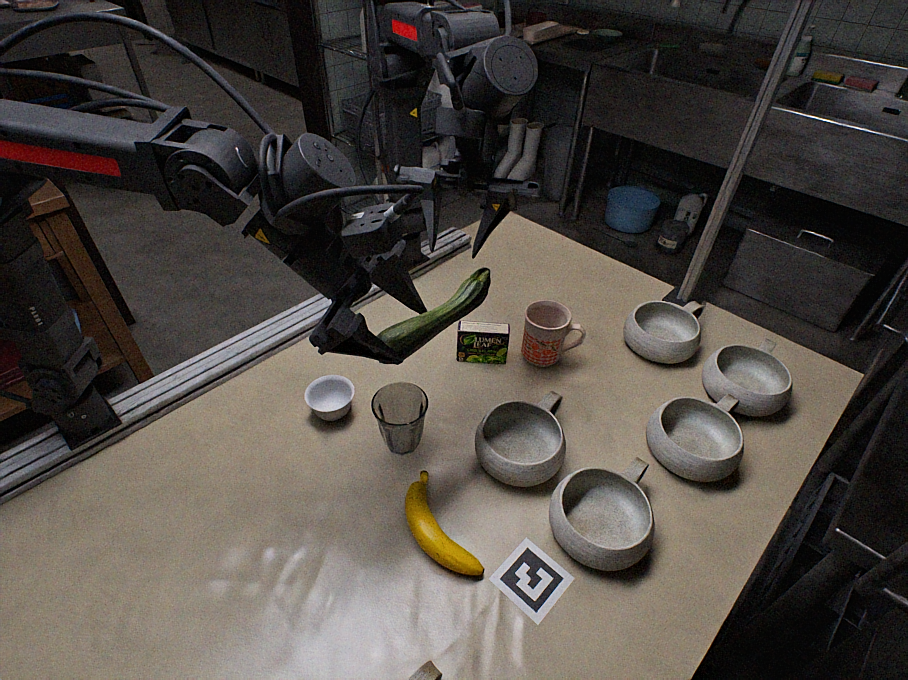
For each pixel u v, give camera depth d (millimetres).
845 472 1489
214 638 577
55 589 613
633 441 782
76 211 1852
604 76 2352
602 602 610
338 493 711
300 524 677
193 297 2349
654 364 904
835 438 1463
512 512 693
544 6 2959
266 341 891
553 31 2693
